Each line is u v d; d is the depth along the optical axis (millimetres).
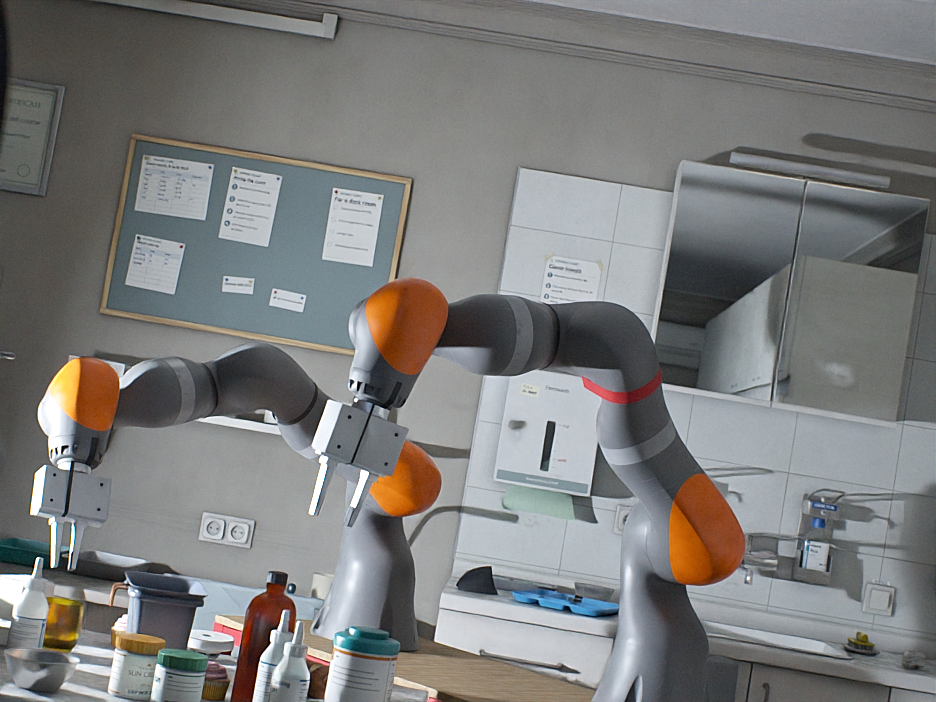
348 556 3436
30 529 4589
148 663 2387
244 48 4659
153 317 4602
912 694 3974
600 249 4582
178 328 4613
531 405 4438
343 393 4587
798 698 3982
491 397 4565
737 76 4599
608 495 4537
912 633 4487
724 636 4050
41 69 4673
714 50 4579
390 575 3412
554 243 4587
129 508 4584
